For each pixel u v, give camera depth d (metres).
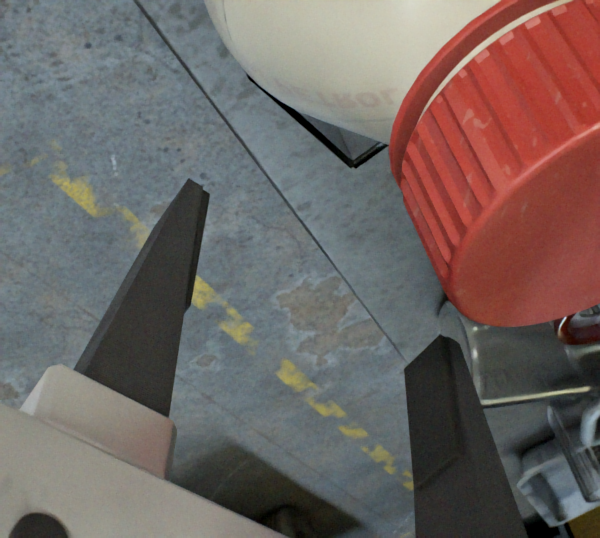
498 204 0.118
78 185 1.762
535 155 0.115
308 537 3.677
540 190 0.118
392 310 0.652
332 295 2.434
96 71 1.551
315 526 4.008
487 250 0.126
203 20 0.384
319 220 0.532
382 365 2.894
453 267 0.128
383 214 0.550
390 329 0.675
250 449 3.076
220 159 1.844
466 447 0.173
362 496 3.891
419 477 0.178
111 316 0.140
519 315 0.147
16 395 2.299
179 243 0.157
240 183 1.927
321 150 0.481
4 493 0.090
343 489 3.732
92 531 0.093
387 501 4.070
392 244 0.581
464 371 0.191
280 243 2.156
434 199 0.129
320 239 0.548
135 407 0.120
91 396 0.116
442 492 0.172
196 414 2.728
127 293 0.139
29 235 1.829
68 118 1.615
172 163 1.805
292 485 3.492
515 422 0.946
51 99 1.566
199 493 3.240
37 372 2.246
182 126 1.731
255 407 2.826
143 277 0.144
